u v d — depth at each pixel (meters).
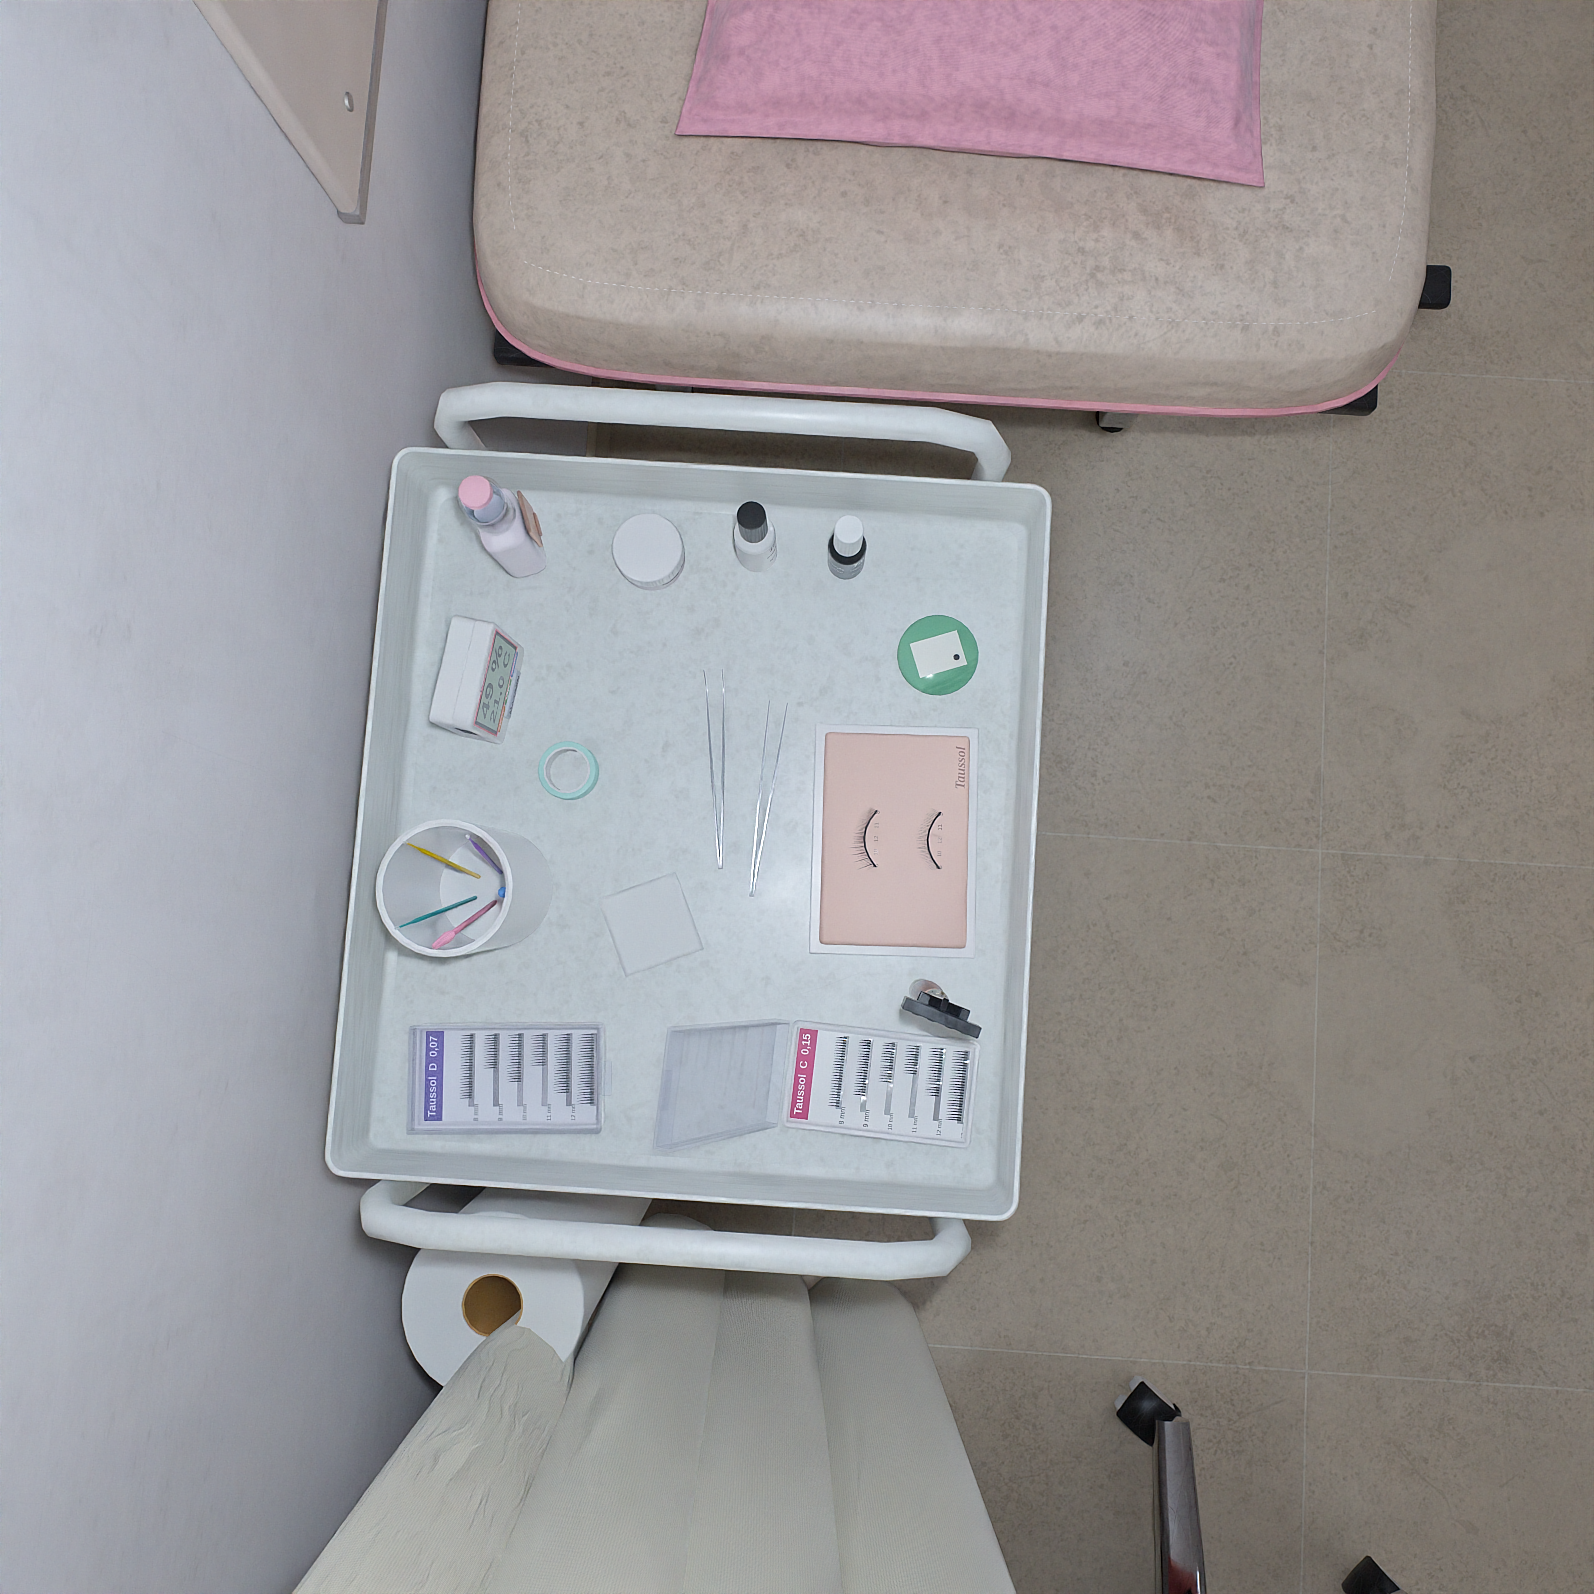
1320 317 0.750
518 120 0.764
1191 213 0.755
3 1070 0.437
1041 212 0.755
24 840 0.440
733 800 0.714
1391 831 1.398
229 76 0.549
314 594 0.674
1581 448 1.438
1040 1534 1.332
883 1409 0.830
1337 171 0.757
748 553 0.686
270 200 0.594
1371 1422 1.340
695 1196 0.636
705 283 0.754
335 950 0.736
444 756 0.718
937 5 0.670
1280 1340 1.348
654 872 0.711
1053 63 0.675
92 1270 0.501
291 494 0.638
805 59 0.688
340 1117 0.651
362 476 0.731
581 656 0.723
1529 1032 1.377
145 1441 0.551
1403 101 0.761
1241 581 1.426
